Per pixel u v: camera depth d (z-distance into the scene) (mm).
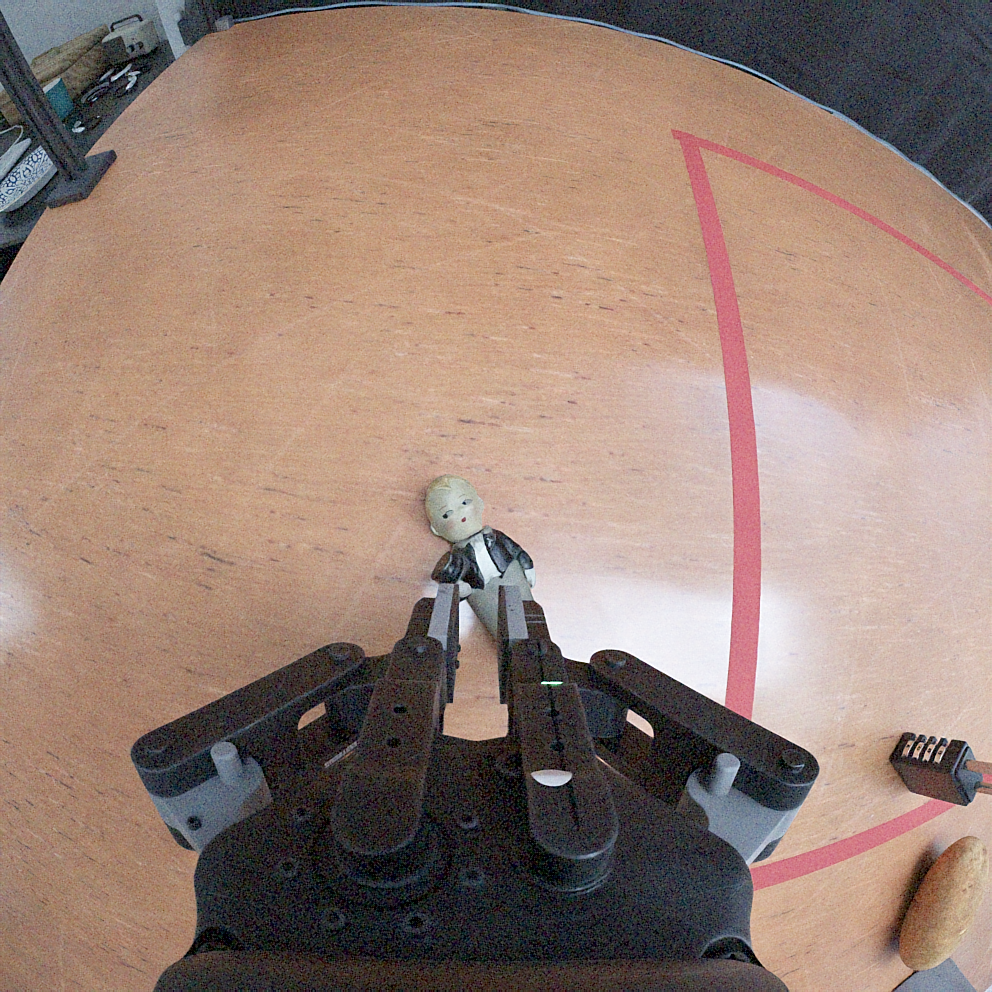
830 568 225
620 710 99
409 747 67
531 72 320
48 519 187
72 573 183
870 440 251
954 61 219
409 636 112
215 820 56
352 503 209
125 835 150
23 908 108
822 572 224
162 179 255
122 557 189
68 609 178
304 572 199
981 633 226
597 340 244
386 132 278
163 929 135
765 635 212
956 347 299
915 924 139
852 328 276
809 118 378
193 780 61
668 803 82
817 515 232
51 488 192
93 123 488
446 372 230
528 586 196
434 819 58
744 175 309
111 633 179
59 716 161
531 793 56
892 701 208
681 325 253
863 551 230
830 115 398
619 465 227
